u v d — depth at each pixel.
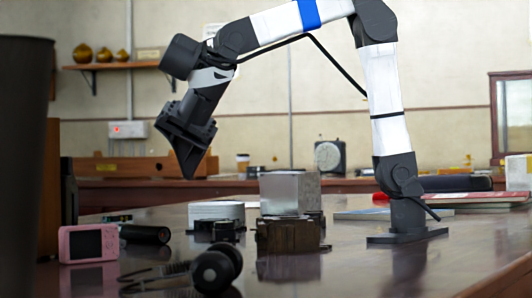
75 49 5.905
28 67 1.130
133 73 5.950
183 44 1.859
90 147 5.982
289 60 5.595
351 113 5.578
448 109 5.440
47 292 1.328
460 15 5.471
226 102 5.777
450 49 5.468
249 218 2.497
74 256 1.631
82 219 2.541
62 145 6.034
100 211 5.026
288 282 1.402
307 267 1.557
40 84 1.154
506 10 5.409
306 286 1.362
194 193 4.915
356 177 4.829
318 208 2.298
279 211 2.273
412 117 5.487
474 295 1.312
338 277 1.440
